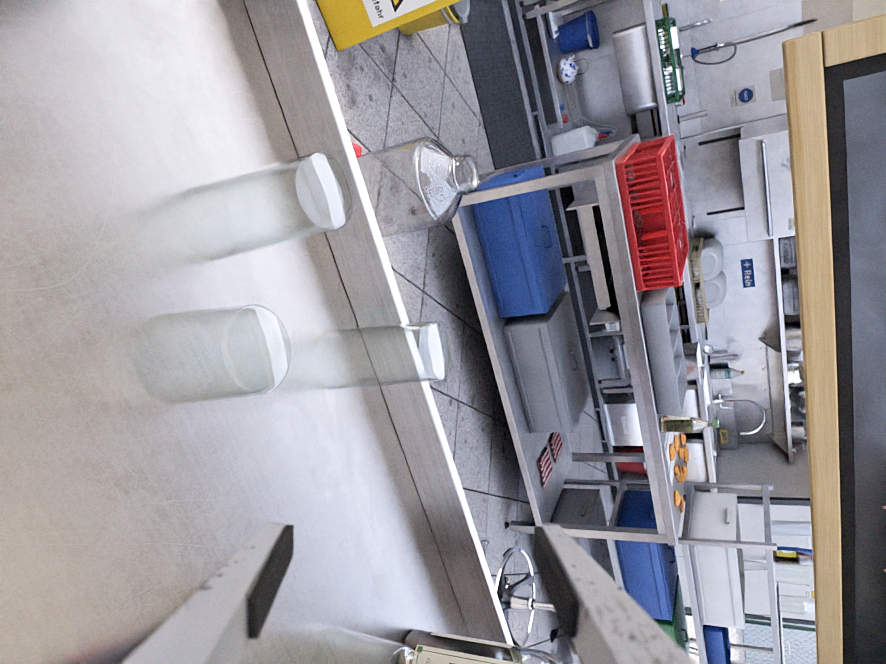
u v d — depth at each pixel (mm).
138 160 451
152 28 469
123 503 420
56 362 387
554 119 4300
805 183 548
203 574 474
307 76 567
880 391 610
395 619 703
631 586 3264
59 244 394
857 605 732
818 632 765
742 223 4519
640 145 2444
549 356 2757
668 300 2604
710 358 4921
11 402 361
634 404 4826
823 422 641
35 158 384
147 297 450
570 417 2865
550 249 2785
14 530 357
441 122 2880
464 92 3142
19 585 357
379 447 701
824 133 525
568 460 3531
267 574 113
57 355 388
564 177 2226
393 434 729
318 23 2089
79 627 386
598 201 2267
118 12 443
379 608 677
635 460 3410
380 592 681
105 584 404
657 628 96
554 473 3292
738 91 4144
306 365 601
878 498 661
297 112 589
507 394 2786
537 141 4167
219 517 493
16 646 352
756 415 5157
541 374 2818
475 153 3209
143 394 441
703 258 4283
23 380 368
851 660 773
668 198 2305
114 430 419
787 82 519
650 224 2286
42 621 367
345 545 633
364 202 608
